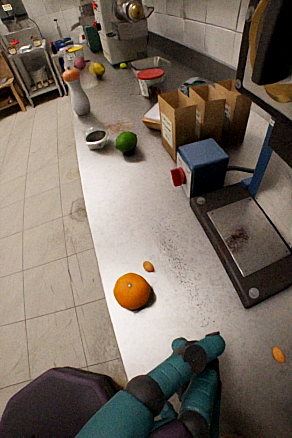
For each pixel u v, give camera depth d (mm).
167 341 310
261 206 380
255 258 331
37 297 1188
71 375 727
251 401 244
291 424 228
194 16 742
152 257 398
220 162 386
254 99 208
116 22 849
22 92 2781
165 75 811
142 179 515
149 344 311
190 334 312
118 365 936
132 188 503
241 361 275
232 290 342
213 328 312
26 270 1303
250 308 319
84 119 730
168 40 1002
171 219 441
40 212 1576
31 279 1262
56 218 1520
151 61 855
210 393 100
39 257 1349
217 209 396
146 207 466
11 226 1537
